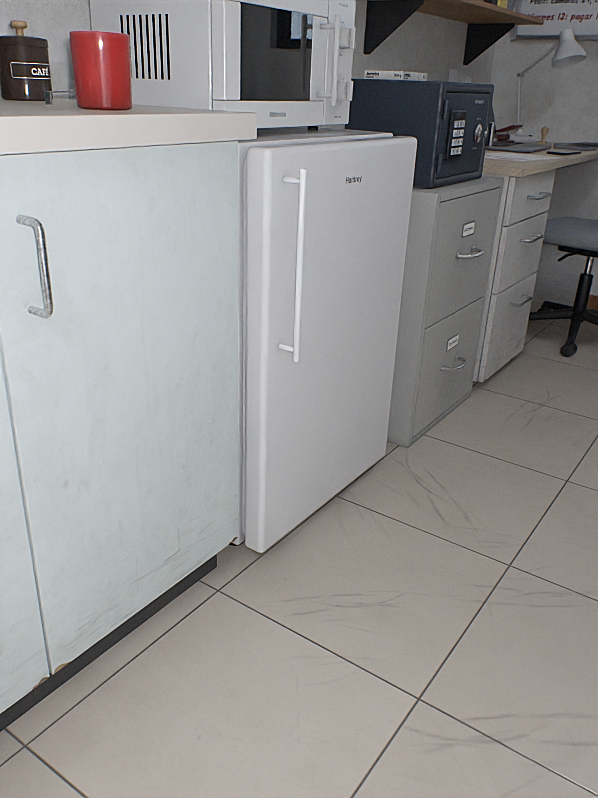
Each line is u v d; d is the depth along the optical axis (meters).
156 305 1.028
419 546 1.560
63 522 0.991
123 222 0.934
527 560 1.527
